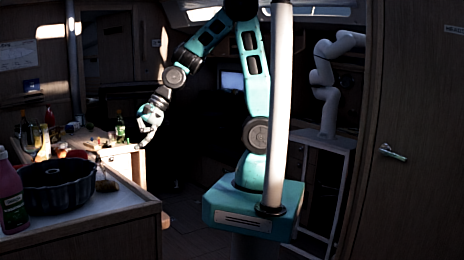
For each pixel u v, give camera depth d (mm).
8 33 2802
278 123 782
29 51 2974
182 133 3747
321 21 1969
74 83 3226
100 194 1060
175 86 945
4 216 821
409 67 925
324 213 2693
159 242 1004
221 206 957
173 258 2393
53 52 3089
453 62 759
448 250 969
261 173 995
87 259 918
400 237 1165
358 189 1314
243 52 868
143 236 970
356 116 2389
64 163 1096
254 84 902
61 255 877
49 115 2484
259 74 887
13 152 3350
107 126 3201
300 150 2481
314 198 2523
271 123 795
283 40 684
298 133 1952
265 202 894
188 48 908
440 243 998
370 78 1098
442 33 751
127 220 921
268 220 903
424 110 931
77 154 1269
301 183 1091
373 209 1261
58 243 859
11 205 821
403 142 1053
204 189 3485
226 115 3359
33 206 912
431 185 988
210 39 889
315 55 1613
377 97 1094
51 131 2386
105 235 913
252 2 785
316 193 2518
